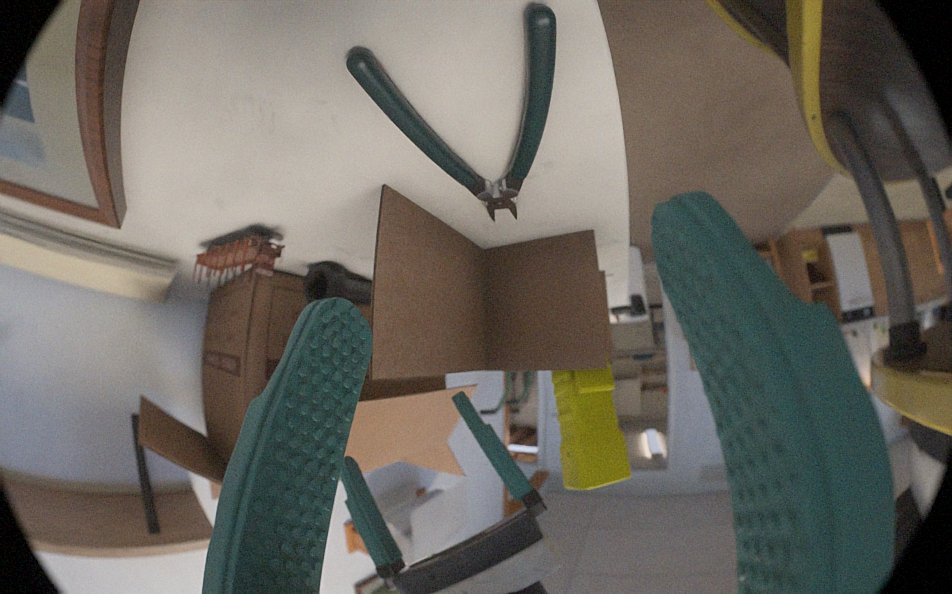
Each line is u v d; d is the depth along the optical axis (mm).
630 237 1968
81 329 221
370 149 126
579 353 206
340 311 80
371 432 343
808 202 1052
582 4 55
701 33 442
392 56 77
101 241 146
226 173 123
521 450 4011
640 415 5008
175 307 426
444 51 76
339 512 695
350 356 79
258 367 267
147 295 299
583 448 183
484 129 117
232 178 129
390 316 151
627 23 497
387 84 83
